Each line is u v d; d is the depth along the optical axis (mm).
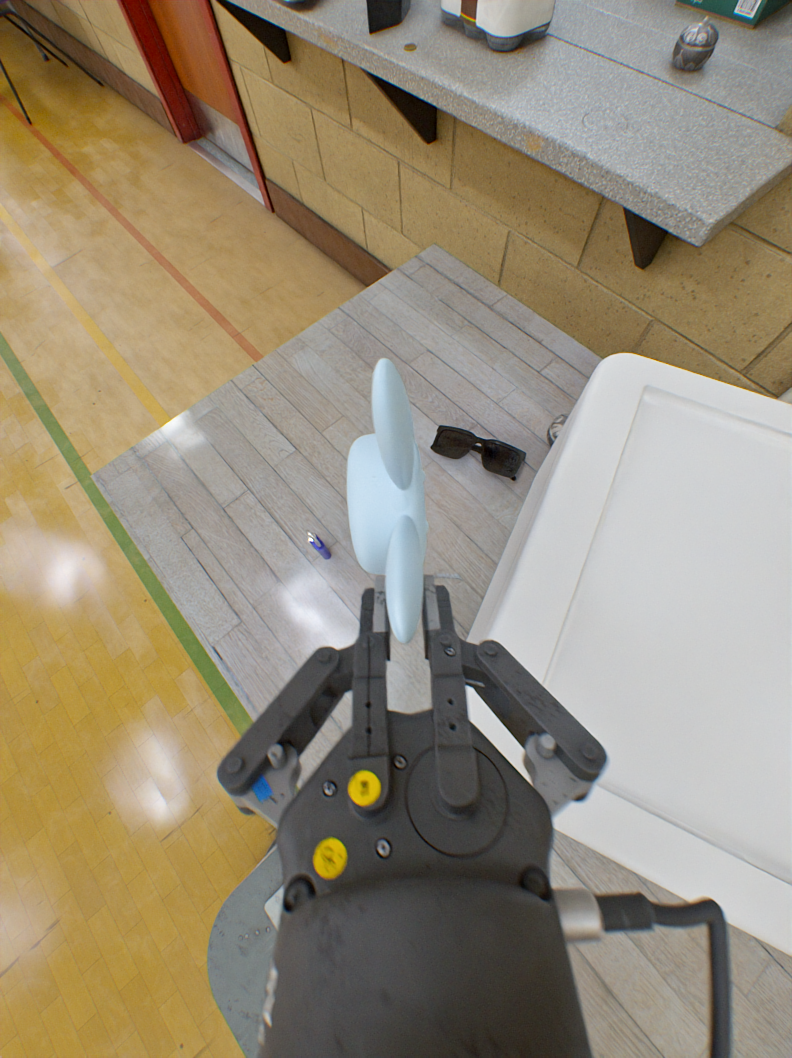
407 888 87
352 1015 73
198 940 986
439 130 1029
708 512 334
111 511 1432
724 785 265
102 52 2352
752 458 350
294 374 722
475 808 120
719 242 740
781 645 294
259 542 608
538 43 716
